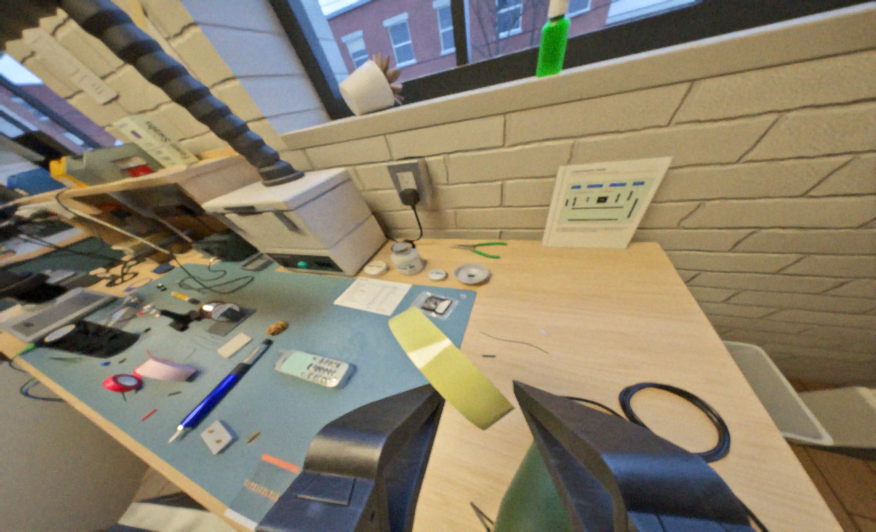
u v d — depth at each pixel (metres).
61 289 0.504
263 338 0.442
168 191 0.738
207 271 0.722
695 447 0.221
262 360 0.400
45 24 0.421
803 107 0.272
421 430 0.091
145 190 0.857
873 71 0.239
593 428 0.059
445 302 0.418
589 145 0.362
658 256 0.426
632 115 0.318
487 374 0.312
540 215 0.497
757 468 0.204
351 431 0.058
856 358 0.629
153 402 0.372
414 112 0.385
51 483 0.739
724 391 0.251
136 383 0.400
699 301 0.597
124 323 0.563
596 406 0.261
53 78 0.522
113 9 0.267
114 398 0.393
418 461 0.078
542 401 0.082
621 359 0.296
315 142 0.485
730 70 0.261
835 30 0.224
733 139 0.312
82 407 0.393
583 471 0.071
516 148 0.393
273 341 0.431
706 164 0.343
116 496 0.841
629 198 0.398
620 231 0.438
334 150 0.492
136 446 0.322
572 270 0.437
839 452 0.615
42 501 0.710
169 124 0.550
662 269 0.400
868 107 0.259
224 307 0.470
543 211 0.487
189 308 0.573
